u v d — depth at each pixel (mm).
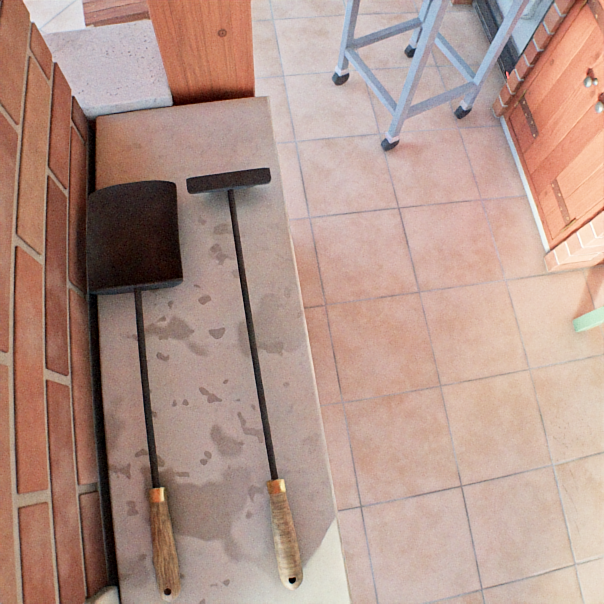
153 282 645
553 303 1666
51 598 426
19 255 479
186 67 729
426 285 1655
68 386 565
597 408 1561
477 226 1736
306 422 641
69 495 512
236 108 782
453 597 1362
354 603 1344
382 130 1834
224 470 616
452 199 1762
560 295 1677
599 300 1681
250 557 586
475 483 1468
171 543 565
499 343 1609
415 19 1761
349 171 1769
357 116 1846
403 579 1371
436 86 1919
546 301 1666
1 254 441
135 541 582
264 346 668
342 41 1676
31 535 414
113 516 589
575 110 1432
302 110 1839
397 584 1366
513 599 1367
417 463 1477
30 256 505
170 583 548
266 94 1853
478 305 1645
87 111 754
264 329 675
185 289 685
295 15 1992
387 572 1375
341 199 1733
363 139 1816
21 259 482
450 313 1630
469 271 1681
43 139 572
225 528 594
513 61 1777
